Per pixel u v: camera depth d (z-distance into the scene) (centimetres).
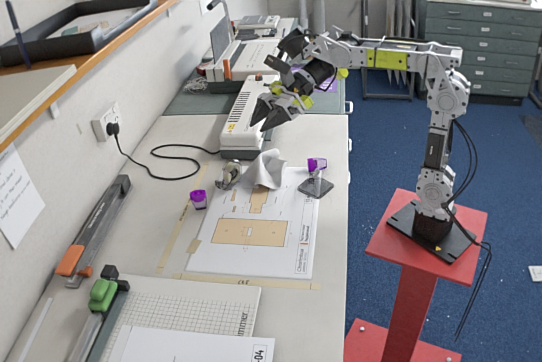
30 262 89.2
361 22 368.7
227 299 86.4
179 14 173.1
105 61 118.8
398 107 336.0
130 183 122.8
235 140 124.8
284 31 226.9
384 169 271.1
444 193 91.3
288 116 86.0
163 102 163.9
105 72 119.5
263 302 87.5
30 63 74.2
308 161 119.1
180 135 145.2
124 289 88.0
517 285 187.2
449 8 286.0
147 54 146.6
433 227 96.2
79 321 85.8
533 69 329.8
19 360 77.5
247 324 81.0
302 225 104.9
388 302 190.3
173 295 88.1
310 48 85.9
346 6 366.9
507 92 318.3
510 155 272.9
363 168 273.7
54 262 98.7
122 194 120.0
